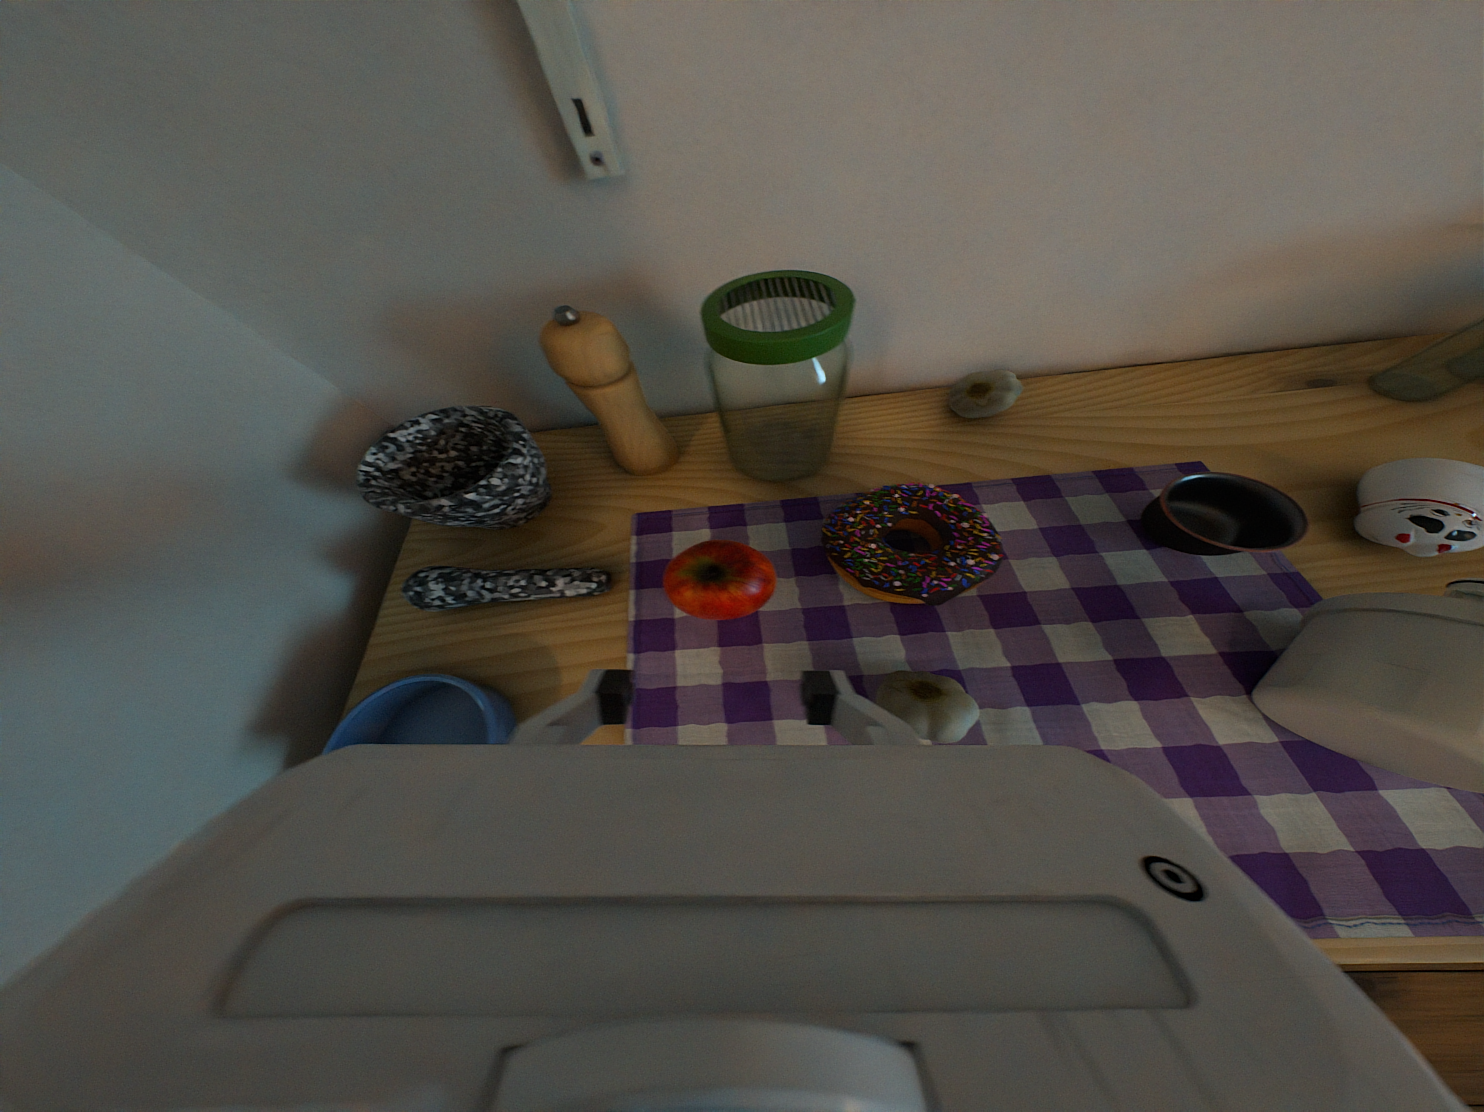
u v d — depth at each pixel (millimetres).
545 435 398
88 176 208
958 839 84
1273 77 198
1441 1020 684
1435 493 244
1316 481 291
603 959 66
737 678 264
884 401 373
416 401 374
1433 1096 53
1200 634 249
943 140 214
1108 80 196
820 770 100
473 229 241
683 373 360
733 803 91
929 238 262
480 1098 51
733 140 209
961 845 83
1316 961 66
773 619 282
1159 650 247
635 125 202
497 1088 51
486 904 73
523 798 92
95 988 58
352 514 350
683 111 198
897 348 347
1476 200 259
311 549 314
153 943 63
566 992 62
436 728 263
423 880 75
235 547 269
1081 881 77
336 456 344
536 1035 56
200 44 170
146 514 232
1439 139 226
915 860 80
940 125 208
